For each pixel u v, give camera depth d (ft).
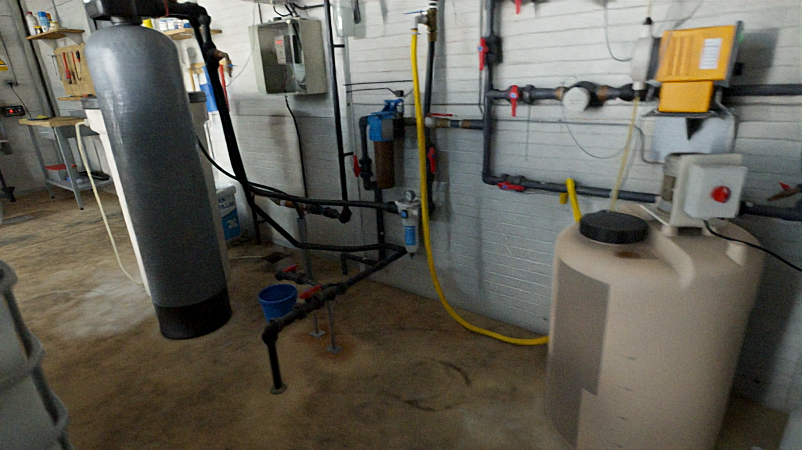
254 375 5.778
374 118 6.488
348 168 8.114
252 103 9.324
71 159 17.512
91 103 6.655
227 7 8.889
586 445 4.190
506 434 4.646
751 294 3.439
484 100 5.546
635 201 5.020
